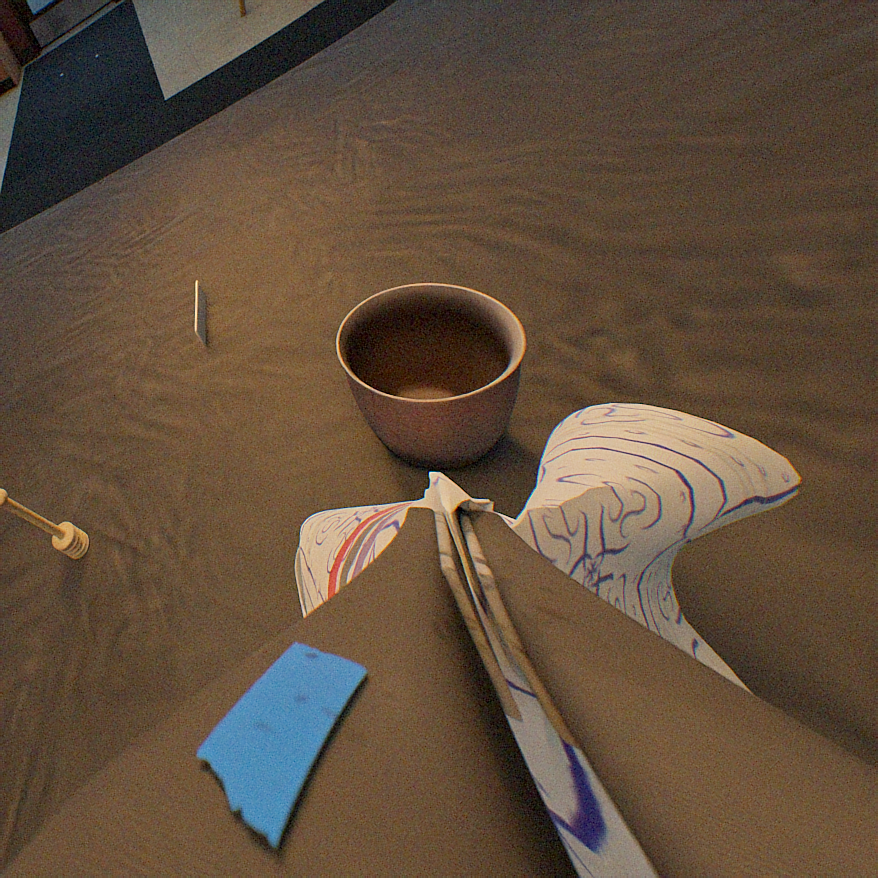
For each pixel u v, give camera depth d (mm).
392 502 317
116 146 2778
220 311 489
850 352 306
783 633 259
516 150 452
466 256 405
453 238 421
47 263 717
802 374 303
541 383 327
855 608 261
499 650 70
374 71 629
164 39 3512
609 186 397
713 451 138
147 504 392
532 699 74
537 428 313
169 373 468
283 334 436
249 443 384
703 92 420
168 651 322
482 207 428
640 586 135
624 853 85
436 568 58
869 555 268
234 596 323
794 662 255
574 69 483
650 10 489
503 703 58
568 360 330
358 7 2406
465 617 58
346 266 452
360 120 581
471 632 58
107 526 396
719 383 306
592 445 134
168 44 3413
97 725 319
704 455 136
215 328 478
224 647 310
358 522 158
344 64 673
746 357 311
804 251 337
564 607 50
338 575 149
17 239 813
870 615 260
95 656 341
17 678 359
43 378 552
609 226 377
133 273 601
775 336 314
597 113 443
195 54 3073
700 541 274
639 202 381
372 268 438
